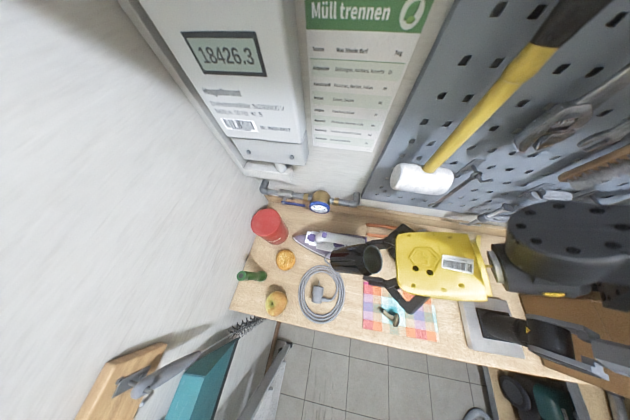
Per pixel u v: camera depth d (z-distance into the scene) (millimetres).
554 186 299
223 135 324
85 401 173
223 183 367
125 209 194
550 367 368
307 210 618
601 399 568
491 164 282
